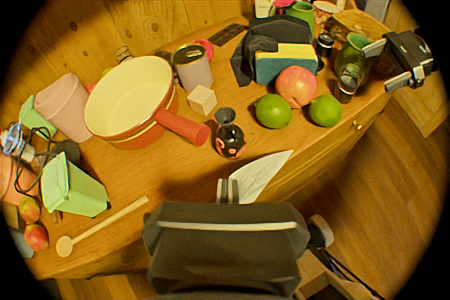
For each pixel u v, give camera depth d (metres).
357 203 1.060
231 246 0.107
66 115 0.357
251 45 0.402
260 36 0.425
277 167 0.355
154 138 0.391
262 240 0.110
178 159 0.386
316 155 0.541
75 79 0.364
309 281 0.390
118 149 0.416
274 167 0.347
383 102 0.571
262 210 0.133
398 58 0.238
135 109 0.451
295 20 0.439
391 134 1.219
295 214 0.132
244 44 0.507
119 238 0.326
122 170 0.391
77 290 0.963
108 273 0.613
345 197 1.093
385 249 0.872
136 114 0.443
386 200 1.019
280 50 0.380
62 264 0.301
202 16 0.551
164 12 0.481
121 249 0.324
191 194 0.352
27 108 0.358
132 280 1.015
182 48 0.405
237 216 0.128
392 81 0.228
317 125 0.380
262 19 0.486
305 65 0.370
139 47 0.536
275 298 0.063
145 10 0.447
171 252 0.101
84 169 0.406
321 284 0.390
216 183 0.355
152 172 0.381
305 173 0.710
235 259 0.098
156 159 0.392
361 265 0.872
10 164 0.307
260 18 0.487
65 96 0.333
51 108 0.317
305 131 0.377
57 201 0.226
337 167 1.189
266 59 0.367
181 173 0.372
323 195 1.127
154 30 0.515
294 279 0.084
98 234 0.332
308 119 0.388
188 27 0.563
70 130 0.393
